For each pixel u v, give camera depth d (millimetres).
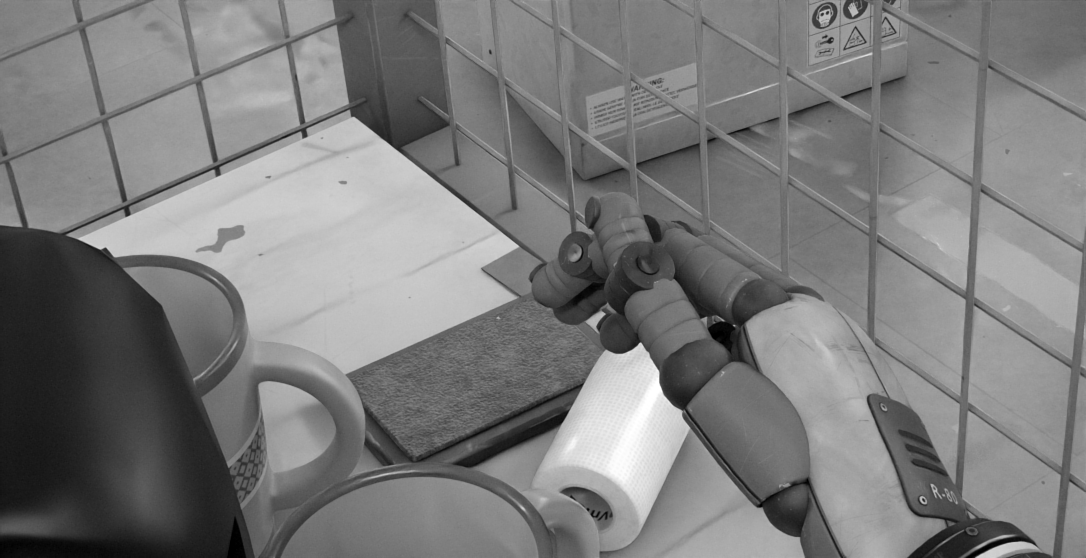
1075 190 2453
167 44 2867
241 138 2671
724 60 2526
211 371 719
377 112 1066
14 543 457
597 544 711
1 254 526
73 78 2815
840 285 2346
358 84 1071
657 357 609
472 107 2687
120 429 484
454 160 1056
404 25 1040
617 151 2533
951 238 2398
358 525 679
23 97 2787
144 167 2635
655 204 2493
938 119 2589
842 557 575
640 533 798
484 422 837
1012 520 2041
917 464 591
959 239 2396
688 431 841
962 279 2339
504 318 888
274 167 1010
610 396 793
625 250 616
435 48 1059
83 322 509
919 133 2568
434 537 688
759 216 2459
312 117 2697
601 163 2533
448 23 2856
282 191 994
